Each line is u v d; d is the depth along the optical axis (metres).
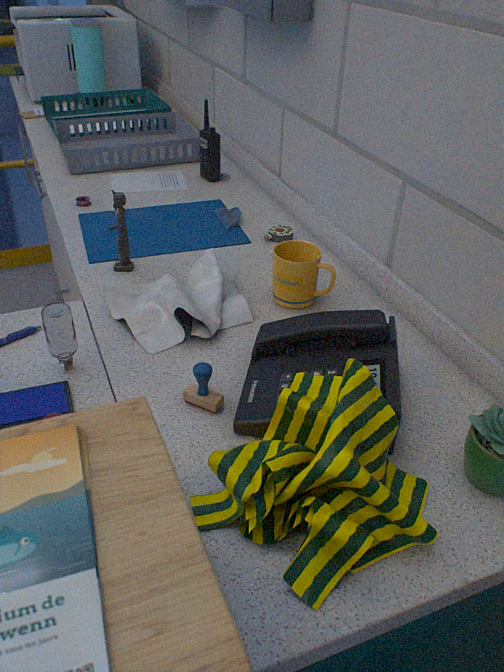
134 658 0.321
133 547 0.377
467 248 0.820
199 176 1.468
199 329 0.903
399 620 0.563
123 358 0.860
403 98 0.883
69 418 0.472
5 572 0.357
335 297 1.013
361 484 0.576
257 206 1.325
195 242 1.164
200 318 0.865
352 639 0.545
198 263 0.998
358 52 0.966
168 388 0.808
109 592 0.352
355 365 0.672
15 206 4.979
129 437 0.456
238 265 1.098
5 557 0.365
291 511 0.615
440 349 0.895
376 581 0.579
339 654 0.553
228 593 0.565
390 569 0.590
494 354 0.813
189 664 0.319
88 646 0.321
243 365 0.853
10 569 0.358
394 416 0.670
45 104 1.827
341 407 0.616
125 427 0.465
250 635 0.533
